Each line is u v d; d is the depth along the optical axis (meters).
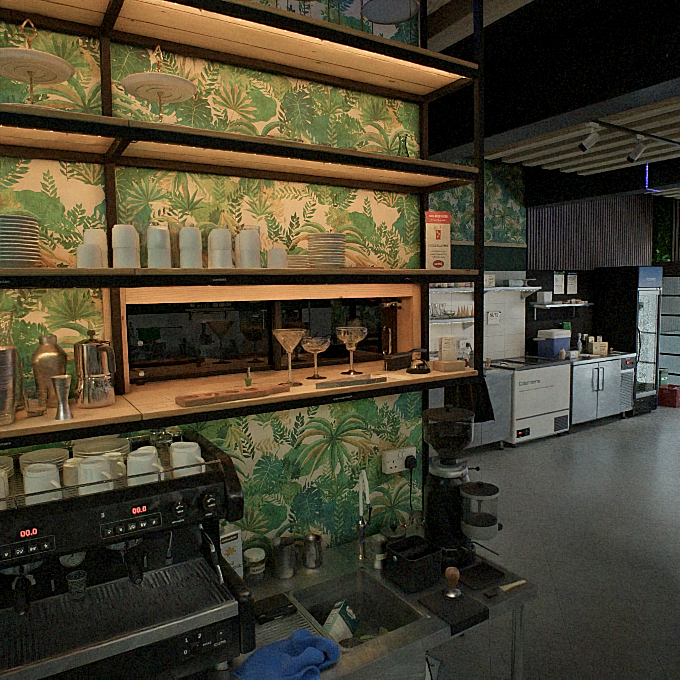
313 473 1.977
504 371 5.812
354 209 1.996
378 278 1.670
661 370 8.167
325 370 1.981
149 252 1.344
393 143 2.068
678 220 8.107
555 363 6.263
